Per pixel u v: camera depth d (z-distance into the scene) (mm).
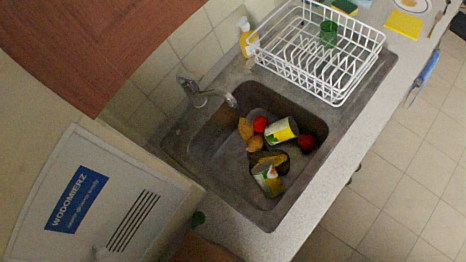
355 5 929
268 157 939
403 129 1794
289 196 777
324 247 1620
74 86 238
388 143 1772
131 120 712
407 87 858
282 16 961
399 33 923
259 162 940
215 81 891
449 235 1597
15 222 251
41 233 308
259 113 1042
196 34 728
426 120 1807
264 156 940
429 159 1732
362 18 948
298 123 965
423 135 1778
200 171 808
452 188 1674
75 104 253
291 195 777
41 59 179
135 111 708
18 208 252
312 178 789
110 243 492
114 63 272
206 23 731
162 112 815
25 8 124
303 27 917
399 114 1826
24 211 262
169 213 654
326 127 844
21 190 249
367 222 1646
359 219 1653
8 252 247
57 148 280
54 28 173
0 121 179
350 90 865
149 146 615
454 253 1565
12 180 228
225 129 971
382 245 1605
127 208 492
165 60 691
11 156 214
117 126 437
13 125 201
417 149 1754
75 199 352
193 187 700
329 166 797
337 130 823
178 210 695
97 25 223
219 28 792
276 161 935
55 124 263
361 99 848
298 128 1001
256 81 886
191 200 730
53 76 205
